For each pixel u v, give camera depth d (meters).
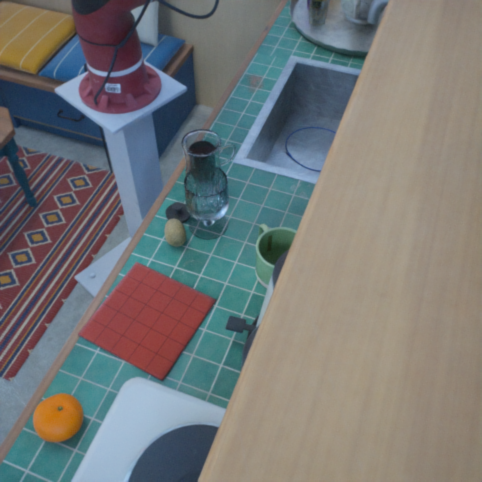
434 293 0.097
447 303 0.096
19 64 2.262
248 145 1.183
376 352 0.090
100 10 1.092
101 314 0.919
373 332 0.092
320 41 1.397
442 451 0.080
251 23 2.255
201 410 0.756
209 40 2.394
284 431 0.082
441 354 0.090
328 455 0.080
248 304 0.936
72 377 0.855
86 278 2.038
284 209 1.070
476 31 0.150
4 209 2.272
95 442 0.731
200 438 0.716
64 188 2.344
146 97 1.332
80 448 0.788
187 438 0.716
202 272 0.978
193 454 0.704
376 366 0.089
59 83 2.269
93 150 2.497
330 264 0.101
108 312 0.921
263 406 0.085
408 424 0.083
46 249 2.140
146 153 1.514
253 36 2.297
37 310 1.968
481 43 0.146
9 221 2.231
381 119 0.127
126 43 1.219
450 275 0.100
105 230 2.198
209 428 0.724
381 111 0.129
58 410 0.775
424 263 0.101
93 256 2.117
